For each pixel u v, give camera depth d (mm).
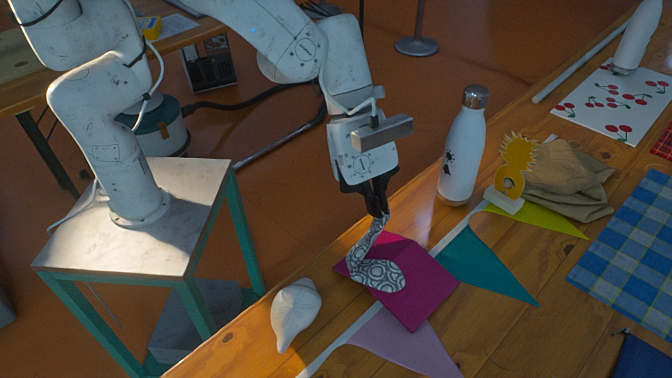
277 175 2104
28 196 2038
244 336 679
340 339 671
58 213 1950
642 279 735
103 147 733
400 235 822
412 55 2963
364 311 706
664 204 861
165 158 1016
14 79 1315
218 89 2714
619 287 724
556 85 1181
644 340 655
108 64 707
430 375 626
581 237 806
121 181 790
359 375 630
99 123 699
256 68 2902
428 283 719
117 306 1591
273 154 2223
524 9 3548
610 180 919
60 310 1582
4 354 1459
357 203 1951
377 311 705
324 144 2274
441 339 667
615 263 761
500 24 3336
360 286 741
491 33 3219
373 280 696
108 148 738
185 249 815
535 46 3050
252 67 2914
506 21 3375
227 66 2845
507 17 3432
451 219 849
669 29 1467
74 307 896
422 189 912
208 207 895
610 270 750
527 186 882
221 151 2252
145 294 1626
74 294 882
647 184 905
